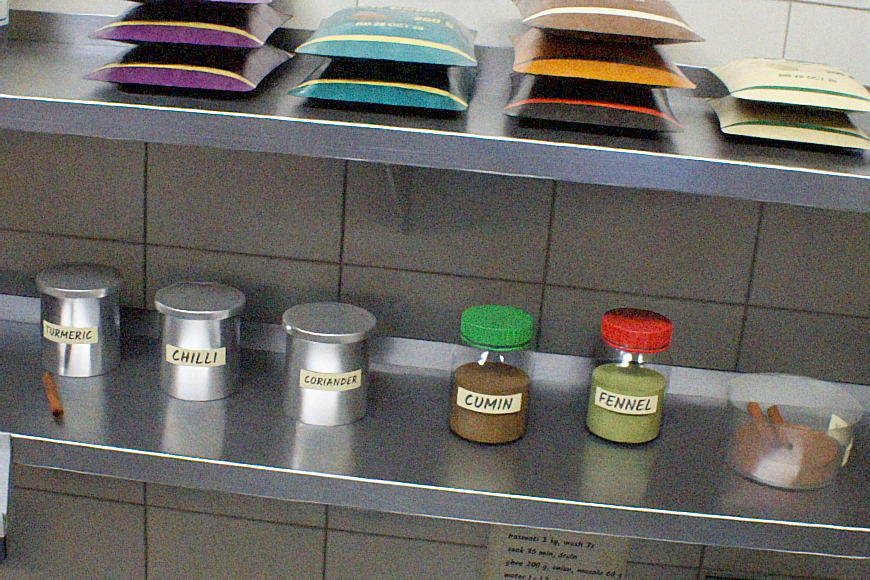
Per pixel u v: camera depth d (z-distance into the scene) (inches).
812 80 41.17
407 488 43.49
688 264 50.43
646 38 39.47
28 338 52.58
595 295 51.23
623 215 50.09
